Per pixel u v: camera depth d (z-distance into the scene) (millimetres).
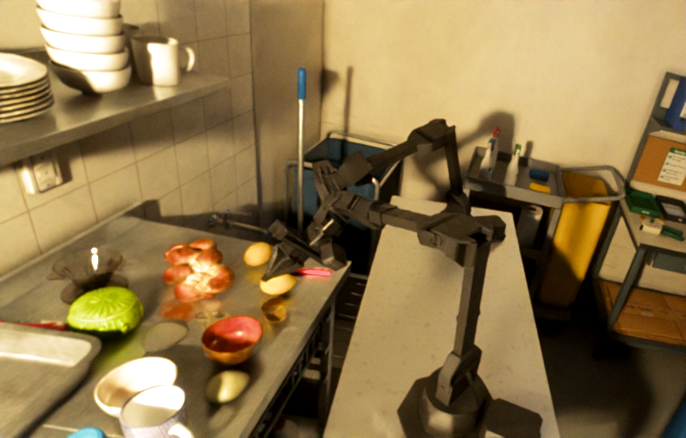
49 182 998
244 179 1823
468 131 2507
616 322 2503
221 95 1556
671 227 2336
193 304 1066
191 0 1320
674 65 2325
